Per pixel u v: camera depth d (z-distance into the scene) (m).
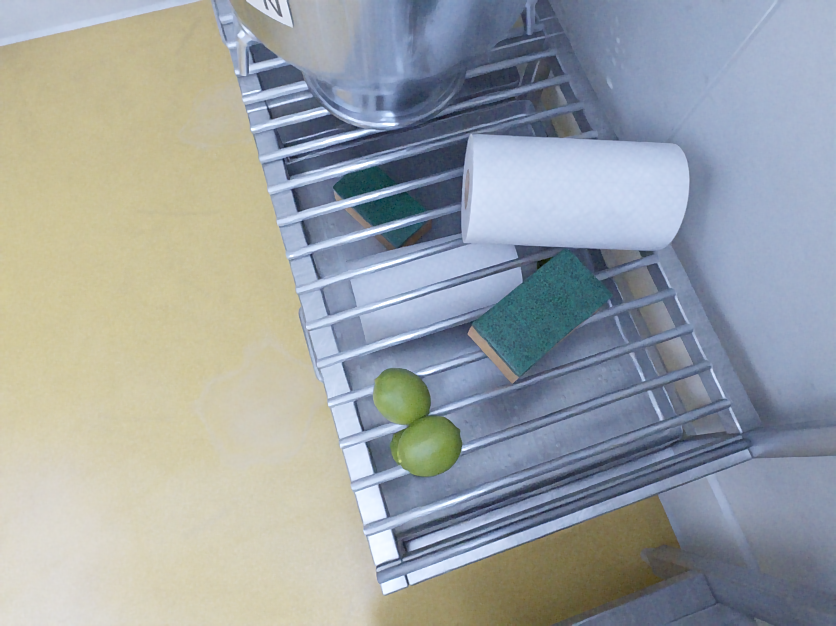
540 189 0.551
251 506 0.956
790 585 0.599
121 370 1.020
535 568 0.939
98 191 1.128
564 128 0.966
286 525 0.948
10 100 1.187
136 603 0.906
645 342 0.628
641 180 0.552
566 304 0.589
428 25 0.469
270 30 0.505
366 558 0.936
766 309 0.624
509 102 0.937
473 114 0.882
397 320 0.712
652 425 0.602
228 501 0.957
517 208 0.558
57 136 1.164
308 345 0.773
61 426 0.987
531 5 0.598
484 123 0.915
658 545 0.955
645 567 0.944
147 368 1.023
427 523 0.729
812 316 0.564
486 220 0.567
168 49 1.238
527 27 0.646
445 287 0.643
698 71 0.615
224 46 1.245
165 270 1.081
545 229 0.575
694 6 0.592
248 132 1.180
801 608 0.548
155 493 0.958
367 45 0.482
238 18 0.545
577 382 0.792
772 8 0.504
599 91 0.822
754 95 0.551
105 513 0.946
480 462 0.755
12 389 1.004
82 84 1.204
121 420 0.993
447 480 0.747
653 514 0.970
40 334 1.036
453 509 0.736
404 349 0.800
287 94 0.726
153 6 1.264
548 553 0.946
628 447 0.767
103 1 1.221
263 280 1.081
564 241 0.594
